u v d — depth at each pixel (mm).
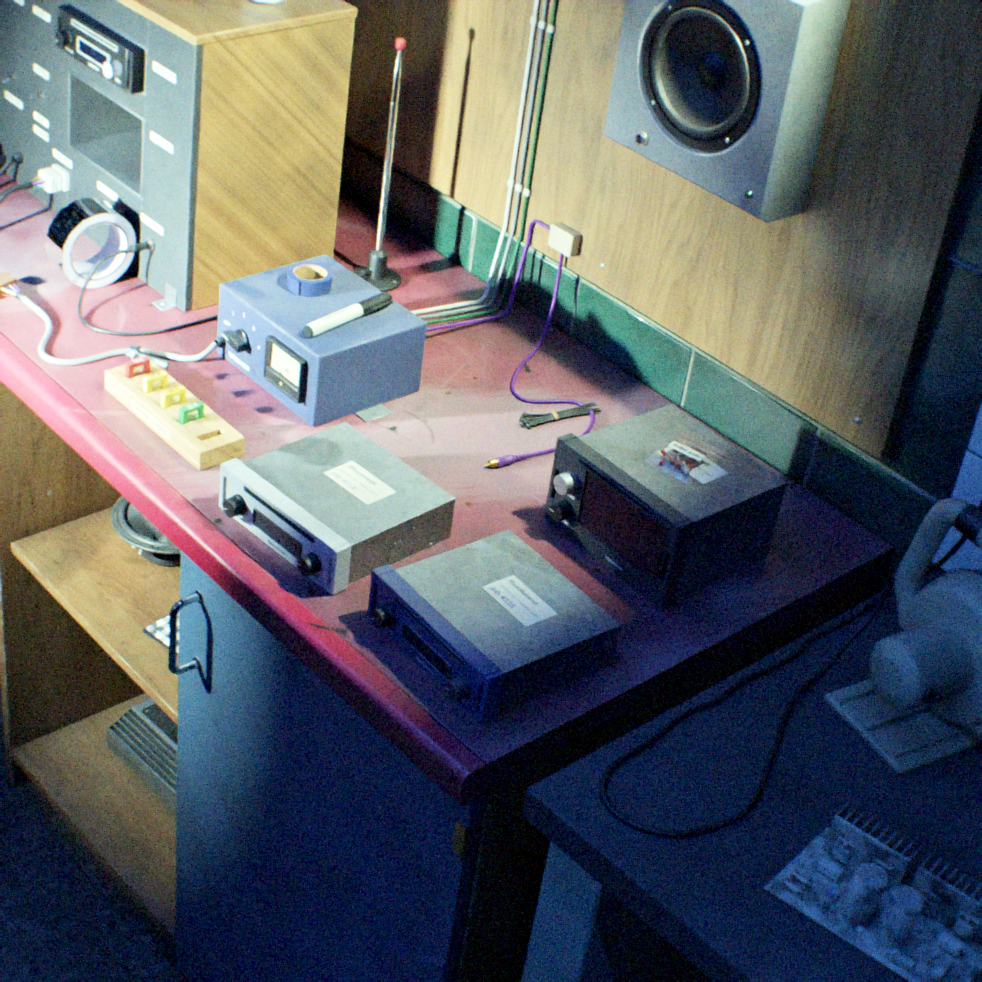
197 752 2038
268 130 2125
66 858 2527
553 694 1672
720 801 1562
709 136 1854
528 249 2271
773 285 1947
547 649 1647
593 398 2136
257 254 2218
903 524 1935
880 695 1620
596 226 2132
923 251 1777
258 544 1808
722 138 1844
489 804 1642
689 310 2057
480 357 2183
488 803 1641
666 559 1779
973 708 1622
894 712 1683
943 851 1540
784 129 1782
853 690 1703
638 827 1516
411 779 1692
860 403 1904
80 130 2283
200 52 1993
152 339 2122
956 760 1646
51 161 2337
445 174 2317
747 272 1970
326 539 1736
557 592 1722
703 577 1834
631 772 1580
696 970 1857
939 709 1665
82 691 2631
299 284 2053
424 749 1598
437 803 1670
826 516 1986
